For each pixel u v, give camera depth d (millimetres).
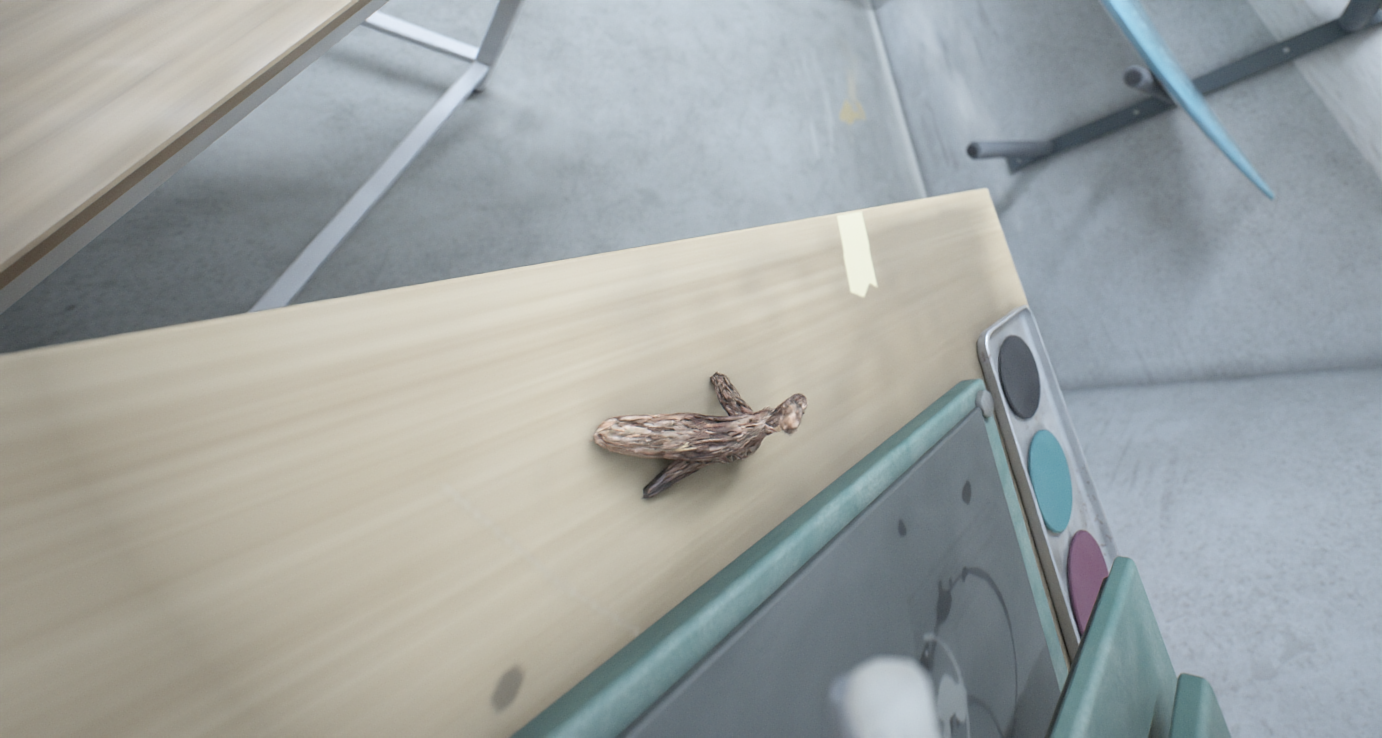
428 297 152
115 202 189
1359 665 438
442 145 799
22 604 92
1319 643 467
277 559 113
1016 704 204
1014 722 200
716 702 138
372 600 119
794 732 147
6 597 91
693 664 142
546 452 154
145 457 107
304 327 132
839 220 298
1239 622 514
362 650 115
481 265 762
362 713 112
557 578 143
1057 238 1405
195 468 111
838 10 1932
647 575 158
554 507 150
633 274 198
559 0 1075
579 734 121
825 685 159
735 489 188
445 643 124
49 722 89
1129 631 163
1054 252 1404
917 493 218
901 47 1992
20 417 100
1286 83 1099
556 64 1001
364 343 138
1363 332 950
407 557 126
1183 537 657
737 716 140
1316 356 990
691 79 1236
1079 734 131
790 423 146
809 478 211
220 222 601
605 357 178
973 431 262
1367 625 469
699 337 205
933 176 1762
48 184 171
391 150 750
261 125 664
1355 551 552
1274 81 1115
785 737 145
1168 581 594
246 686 104
